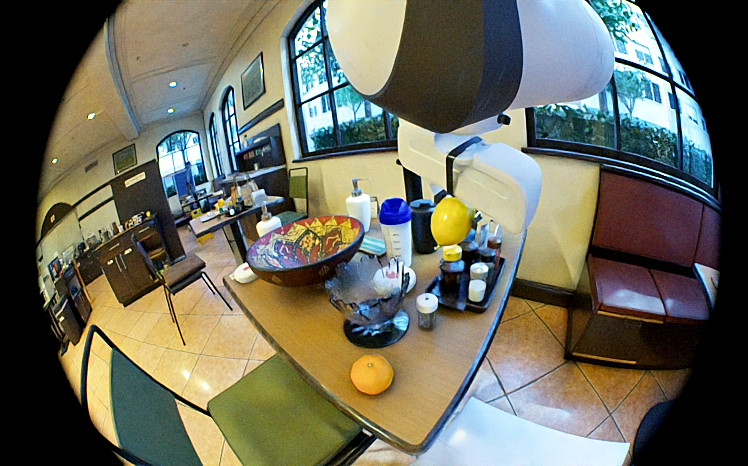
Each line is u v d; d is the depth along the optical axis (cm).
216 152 529.8
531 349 92.6
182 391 76.6
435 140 25.0
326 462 31.7
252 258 49.2
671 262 42.3
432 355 32.6
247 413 41.2
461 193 25.9
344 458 34.8
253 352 116.1
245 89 257.6
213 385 87.6
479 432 25.0
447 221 29.2
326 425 40.4
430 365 30.8
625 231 66.5
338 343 37.5
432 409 23.7
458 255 42.4
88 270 199.3
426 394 26.1
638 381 36.3
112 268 130.4
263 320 44.1
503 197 20.9
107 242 123.3
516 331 107.2
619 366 52.8
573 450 13.1
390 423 22.6
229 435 33.3
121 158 292.8
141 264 168.6
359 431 40.3
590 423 38.6
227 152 419.9
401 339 36.8
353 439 40.1
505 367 88.4
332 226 65.4
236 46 232.5
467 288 45.7
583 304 77.2
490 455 20.1
